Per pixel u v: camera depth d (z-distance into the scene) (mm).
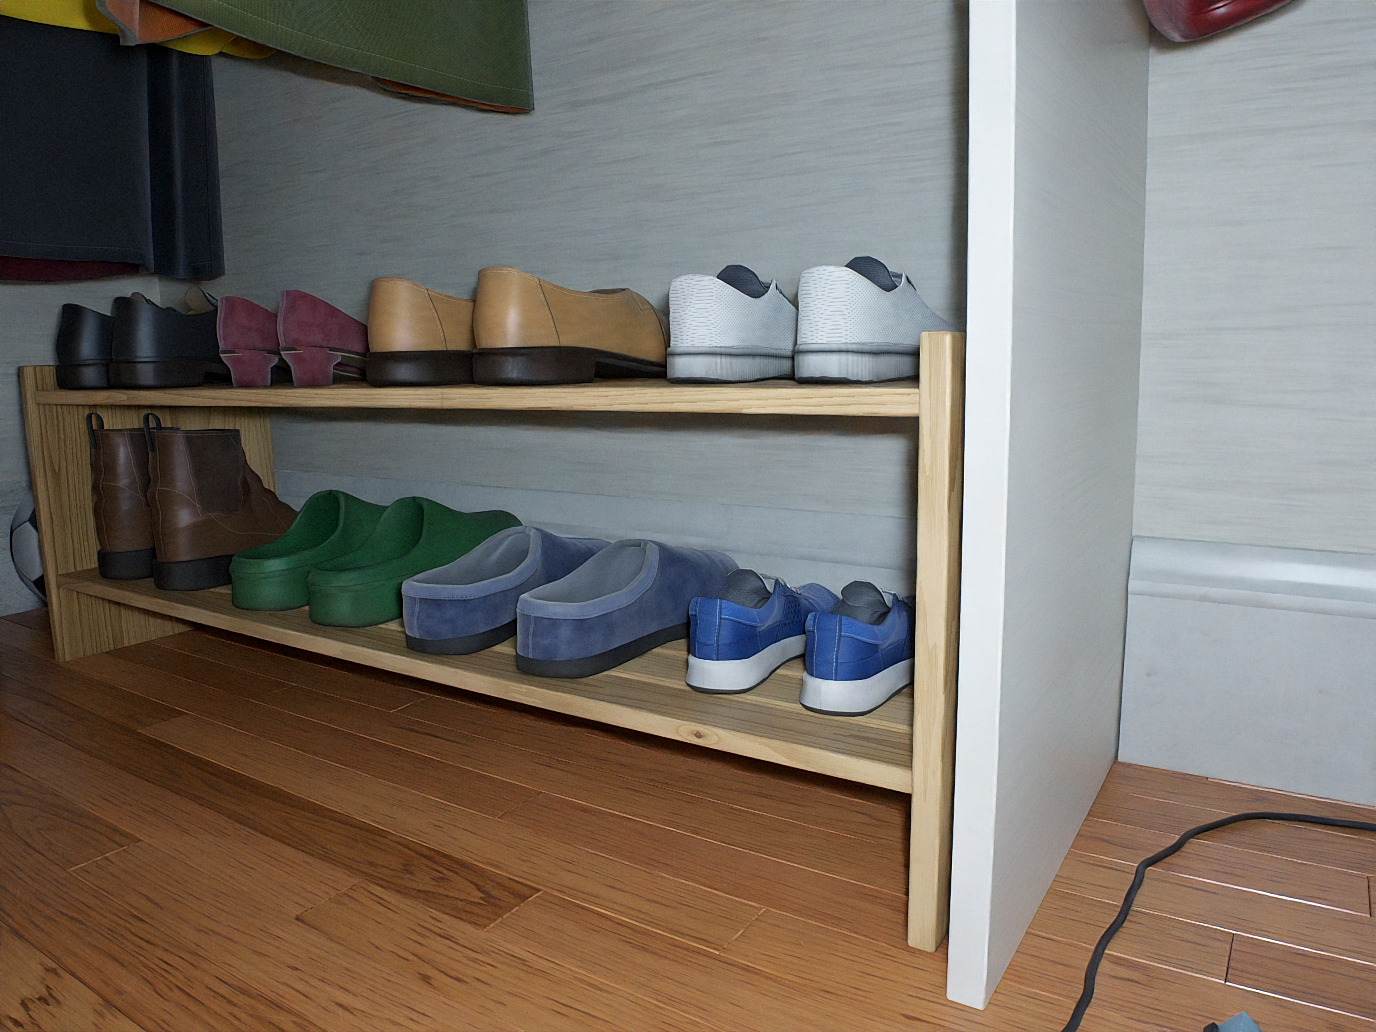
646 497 1075
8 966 553
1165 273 762
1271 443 739
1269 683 748
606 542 992
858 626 639
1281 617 737
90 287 1461
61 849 695
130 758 863
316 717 964
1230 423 753
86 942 580
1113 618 754
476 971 555
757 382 669
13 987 533
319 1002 527
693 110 971
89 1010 515
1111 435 690
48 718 963
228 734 921
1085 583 646
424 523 943
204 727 939
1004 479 464
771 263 950
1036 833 579
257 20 690
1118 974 536
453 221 1172
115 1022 506
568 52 1044
